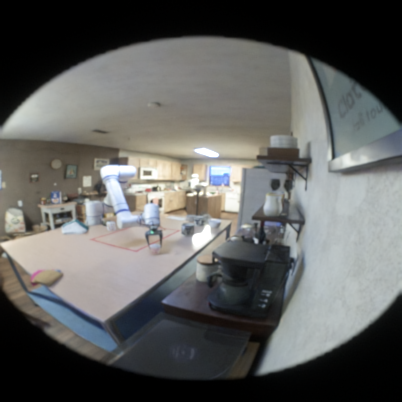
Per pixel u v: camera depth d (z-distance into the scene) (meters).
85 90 1.064
